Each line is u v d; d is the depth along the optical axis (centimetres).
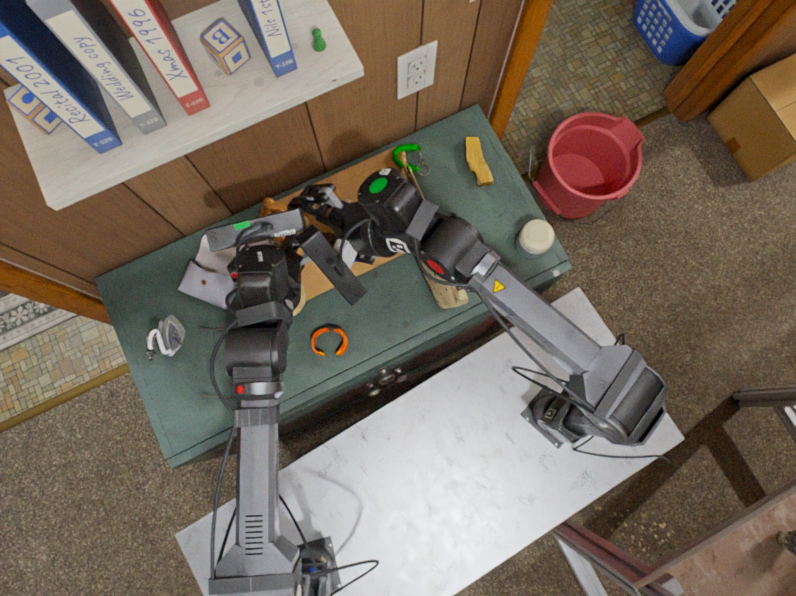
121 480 177.3
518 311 60.8
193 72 56.0
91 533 173.8
